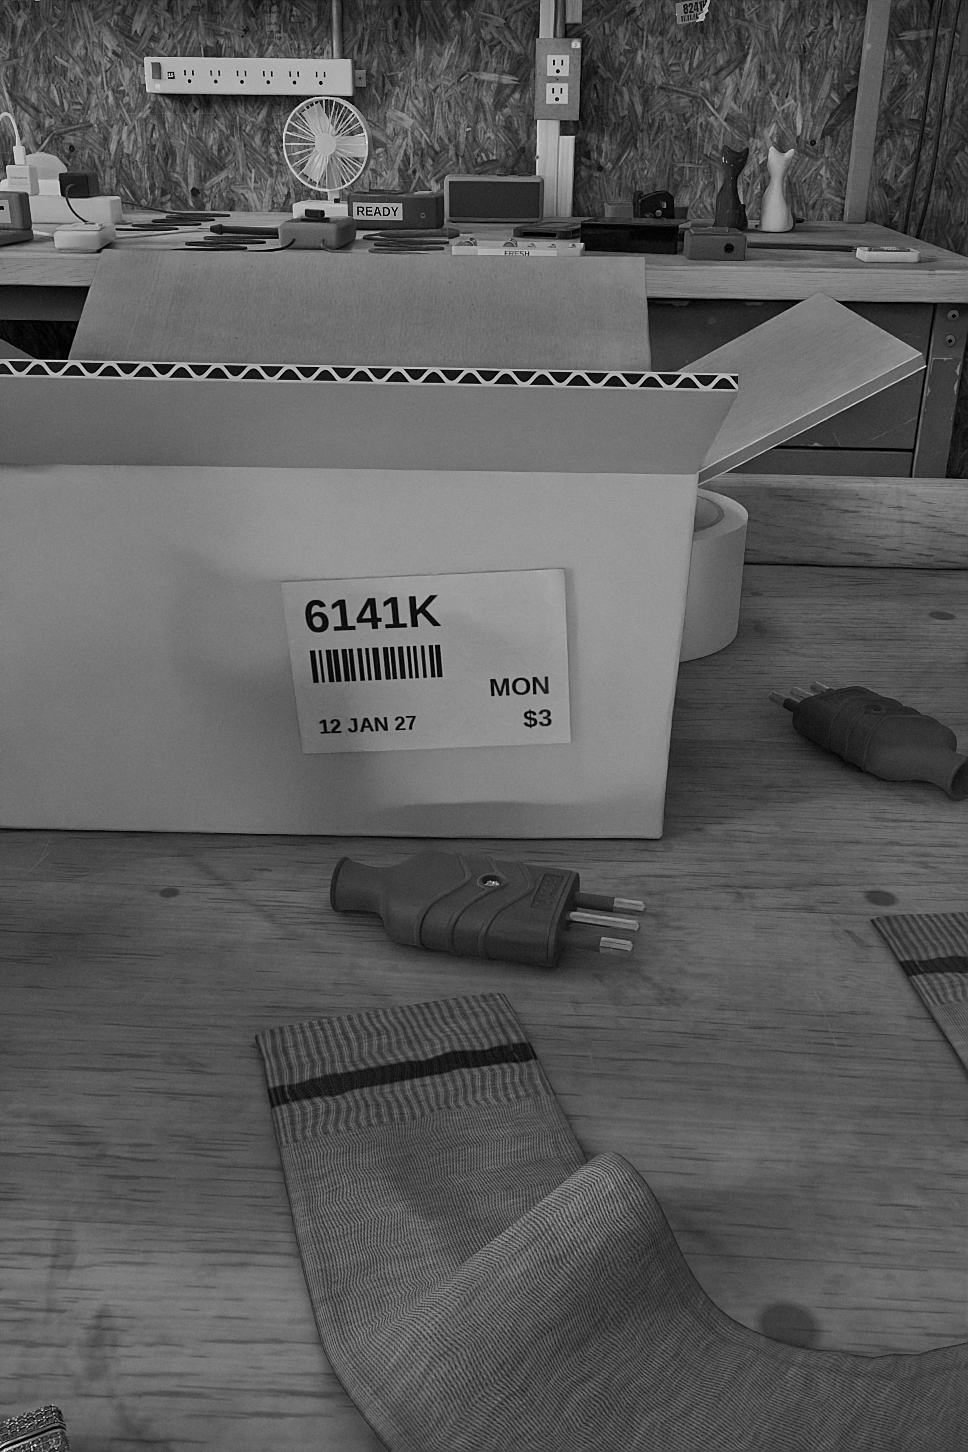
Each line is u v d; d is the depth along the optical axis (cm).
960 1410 22.2
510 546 36.0
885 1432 21.8
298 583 36.4
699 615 52.4
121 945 34.6
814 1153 28.0
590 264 50.9
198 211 222.4
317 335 48.5
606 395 29.1
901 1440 21.7
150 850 39.1
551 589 36.3
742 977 33.7
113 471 35.5
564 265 50.8
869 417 161.5
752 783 43.4
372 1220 25.8
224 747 38.6
